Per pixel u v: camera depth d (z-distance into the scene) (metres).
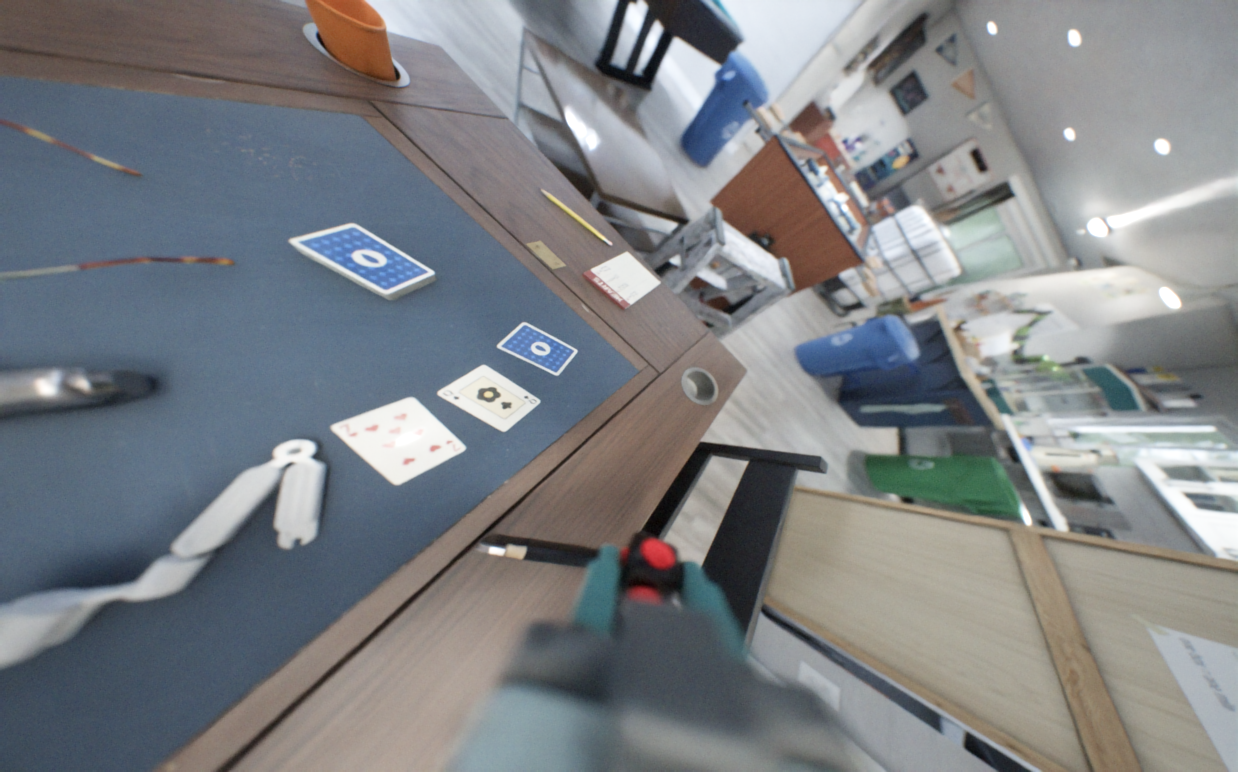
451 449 0.230
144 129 0.194
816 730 0.059
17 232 0.153
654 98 2.707
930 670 0.789
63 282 0.156
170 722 0.132
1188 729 0.552
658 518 0.425
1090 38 2.111
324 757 0.151
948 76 3.927
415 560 0.196
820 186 1.243
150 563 0.142
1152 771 0.539
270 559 0.163
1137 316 2.628
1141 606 0.693
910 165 4.728
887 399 2.354
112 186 0.177
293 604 0.162
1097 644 0.682
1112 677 0.638
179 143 0.201
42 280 0.152
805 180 0.908
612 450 0.314
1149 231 2.646
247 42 0.248
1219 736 0.532
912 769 0.625
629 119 1.300
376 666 0.171
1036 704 0.660
